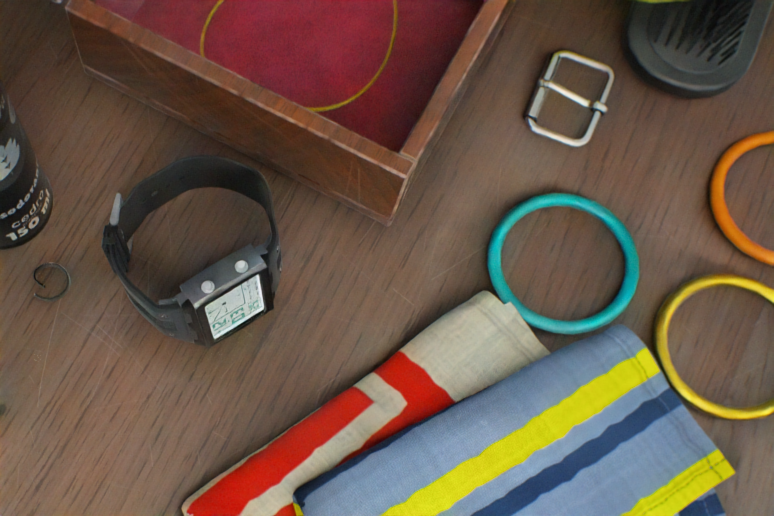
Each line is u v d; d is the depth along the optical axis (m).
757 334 0.487
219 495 0.454
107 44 0.479
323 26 0.519
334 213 0.506
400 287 0.495
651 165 0.510
